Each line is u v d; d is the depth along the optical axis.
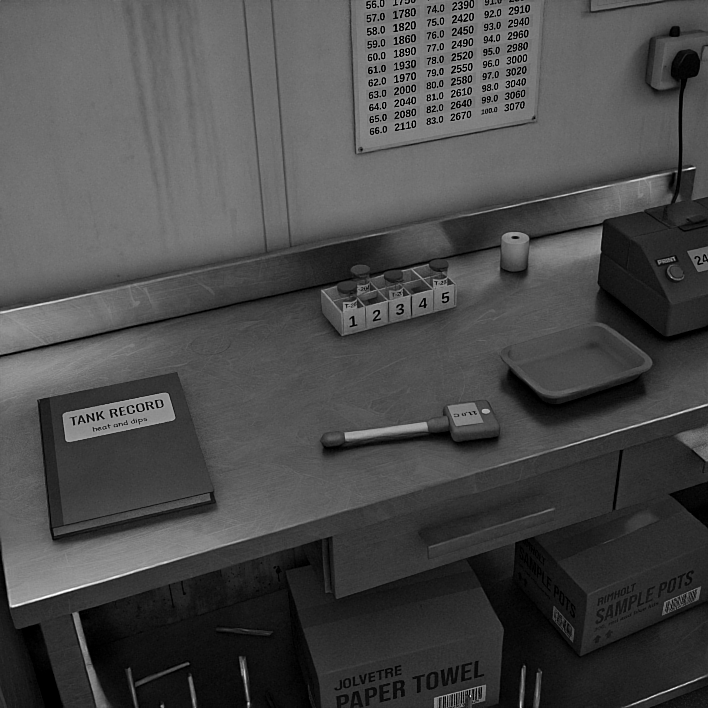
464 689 1.857
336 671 1.737
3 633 1.573
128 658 2.031
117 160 1.623
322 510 1.329
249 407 1.529
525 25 1.766
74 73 1.533
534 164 1.924
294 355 1.646
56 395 1.575
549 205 1.939
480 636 1.792
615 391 1.529
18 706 1.529
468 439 1.434
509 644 2.025
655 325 1.655
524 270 1.859
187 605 2.153
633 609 1.994
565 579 1.963
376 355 1.637
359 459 1.415
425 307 1.731
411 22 1.686
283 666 2.000
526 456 1.408
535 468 1.424
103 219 1.663
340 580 1.427
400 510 1.366
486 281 1.829
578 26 1.812
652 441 1.527
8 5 1.453
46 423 1.480
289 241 1.811
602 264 1.762
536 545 2.034
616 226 1.703
